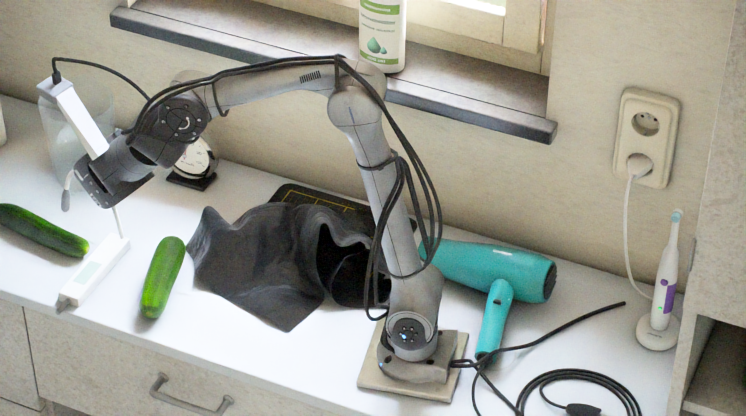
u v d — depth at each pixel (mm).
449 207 2564
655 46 2227
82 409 2574
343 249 2504
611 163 2377
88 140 2228
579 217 2462
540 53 2441
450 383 2293
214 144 2597
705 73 2218
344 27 2560
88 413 2573
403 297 2223
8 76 2823
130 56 2668
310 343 2370
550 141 2363
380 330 2375
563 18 2264
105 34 2663
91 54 2704
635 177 2308
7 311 2505
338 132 2570
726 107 1804
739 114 1803
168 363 2408
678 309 2425
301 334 2384
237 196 2627
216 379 2382
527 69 2468
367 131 2050
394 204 2096
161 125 2107
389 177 2118
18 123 2777
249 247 2463
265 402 2364
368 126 2043
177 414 2473
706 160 2302
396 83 2444
